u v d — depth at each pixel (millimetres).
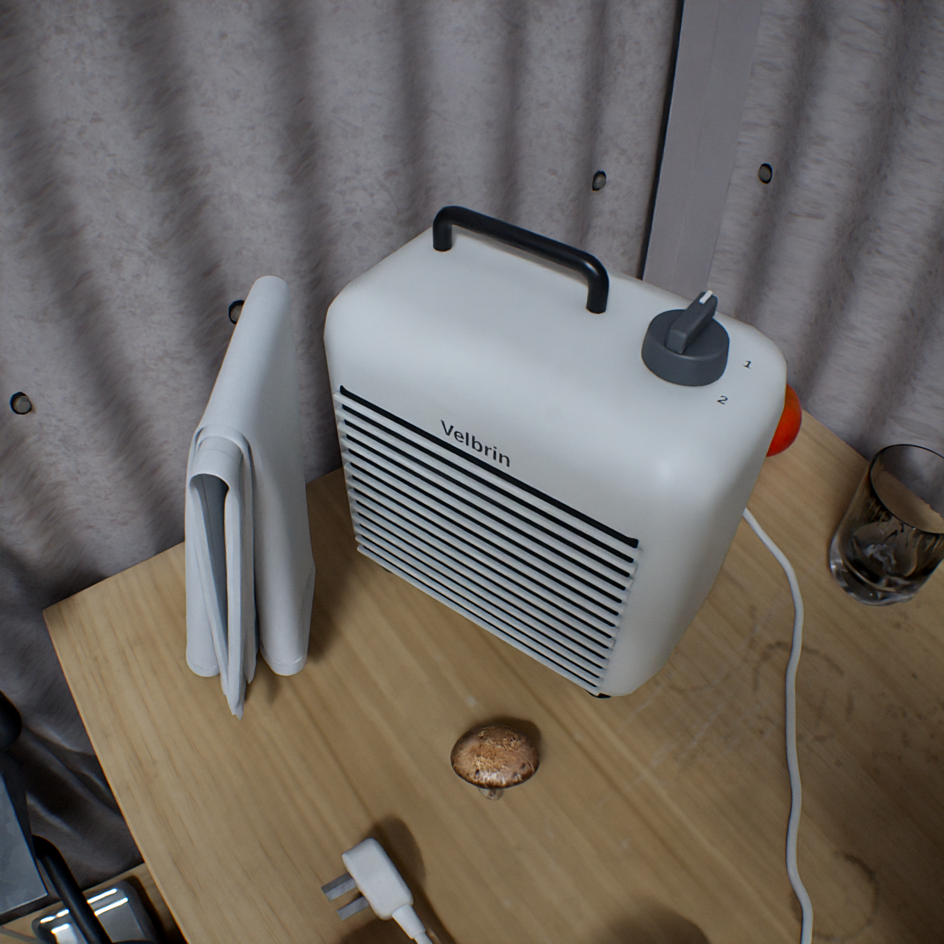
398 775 450
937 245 500
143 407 517
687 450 323
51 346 431
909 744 451
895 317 561
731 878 404
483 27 458
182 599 530
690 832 424
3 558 514
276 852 417
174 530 598
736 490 353
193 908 391
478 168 533
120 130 377
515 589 427
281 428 391
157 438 541
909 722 462
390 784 446
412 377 375
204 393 520
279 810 434
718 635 512
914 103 447
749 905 392
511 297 383
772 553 553
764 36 530
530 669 497
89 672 490
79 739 675
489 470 378
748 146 601
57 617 517
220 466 299
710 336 339
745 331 370
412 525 456
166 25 362
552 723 472
